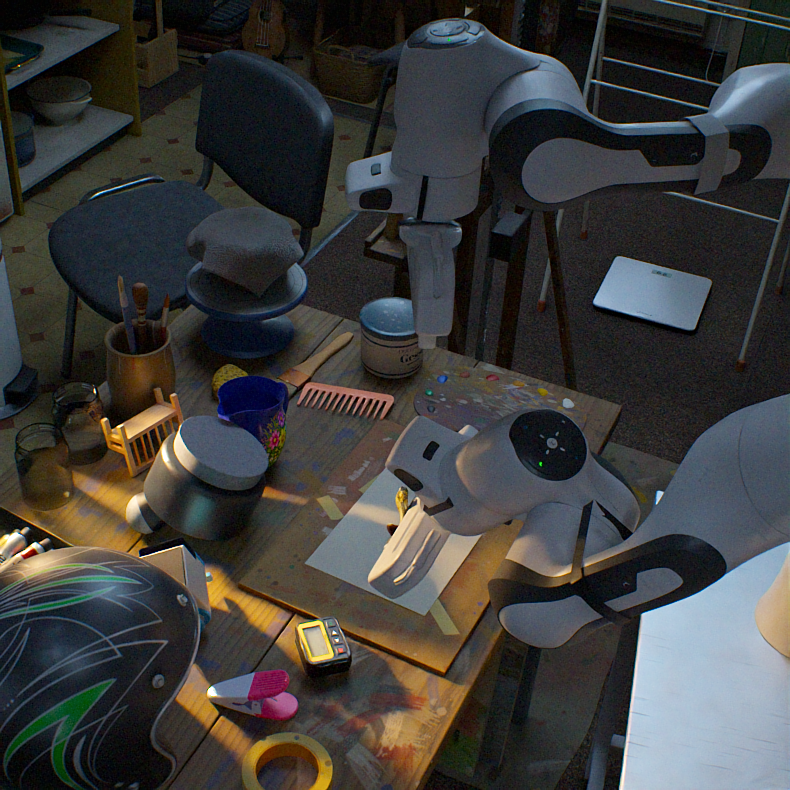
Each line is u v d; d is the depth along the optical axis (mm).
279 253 1902
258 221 1957
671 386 3263
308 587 1599
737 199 4122
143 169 4042
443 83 1095
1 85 3499
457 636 1547
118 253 2762
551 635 1083
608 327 3466
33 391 3073
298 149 2709
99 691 1201
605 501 1113
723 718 1513
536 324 3456
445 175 1150
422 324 1185
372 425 1883
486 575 1634
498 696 2209
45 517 1683
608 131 1059
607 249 3807
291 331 2050
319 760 1371
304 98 2671
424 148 1139
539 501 1106
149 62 4493
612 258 3766
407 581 1201
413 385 1968
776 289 3653
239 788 1363
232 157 2929
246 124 2861
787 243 3907
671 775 1442
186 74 4664
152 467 1639
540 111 1048
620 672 2058
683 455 3039
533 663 2243
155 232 2826
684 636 1617
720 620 1642
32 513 1688
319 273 3600
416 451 1194
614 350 3379
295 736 1395
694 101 4742
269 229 1933
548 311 3512
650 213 4006
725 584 1696
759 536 936
